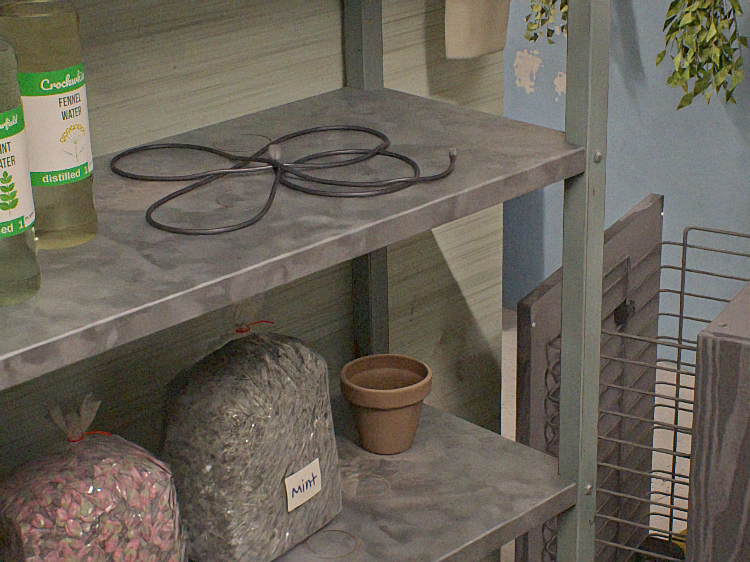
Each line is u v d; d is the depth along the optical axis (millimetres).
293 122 1967
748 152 3419
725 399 2114
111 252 1583
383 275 2201
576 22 1817
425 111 1997
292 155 1849
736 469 2141
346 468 2058
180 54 1929
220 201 1712
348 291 2231
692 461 2169
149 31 1889
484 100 2329
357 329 2230
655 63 3524
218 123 1970
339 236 1613
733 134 3433
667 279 3664
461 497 1985
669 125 3543
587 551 2063
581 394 1969
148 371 2017
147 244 1601
